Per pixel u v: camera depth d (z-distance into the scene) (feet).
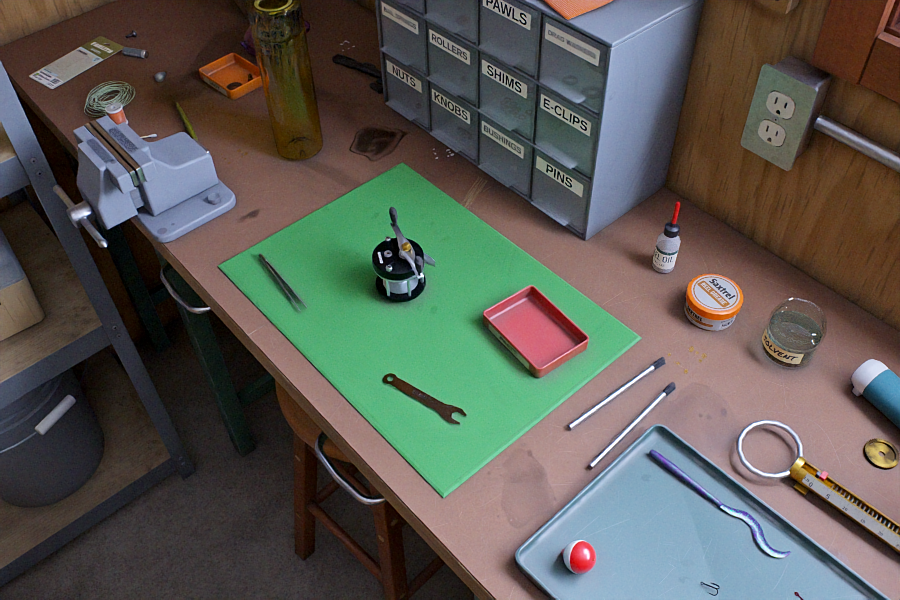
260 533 5.918
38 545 5.537
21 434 5.109
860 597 2.533
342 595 5.597
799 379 3.123
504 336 3.207
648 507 2.768
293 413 4.019
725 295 3.259
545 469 2.892
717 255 3.579
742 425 2.992
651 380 3.139
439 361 3.210
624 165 3.499
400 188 3.907
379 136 4.198
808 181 3.258
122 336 5.010
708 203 3.745
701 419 3.014
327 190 3.926
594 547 2.677
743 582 2.582
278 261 3.597
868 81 2.793
